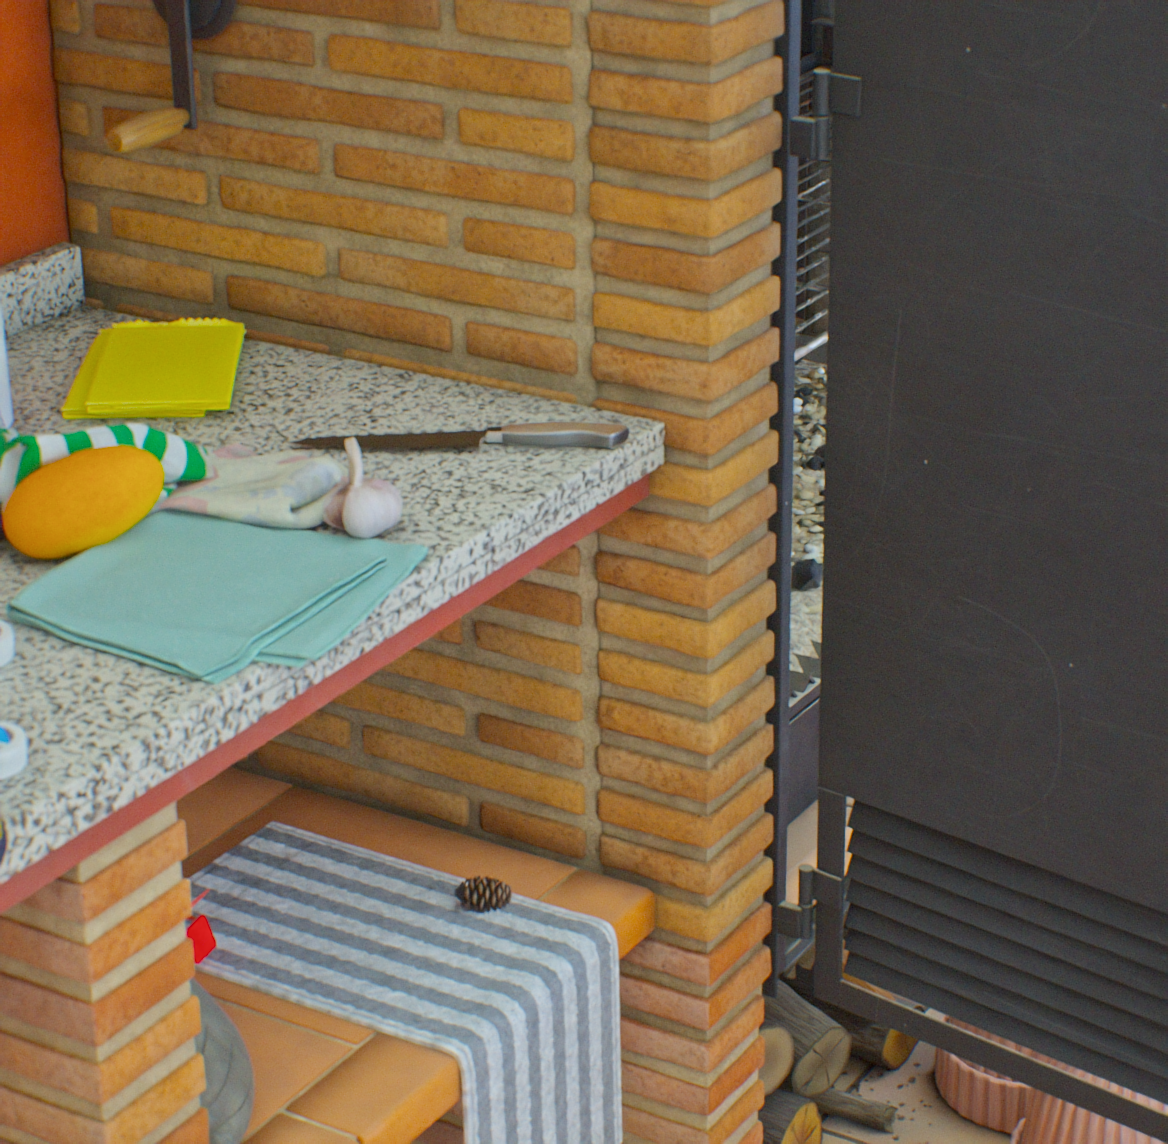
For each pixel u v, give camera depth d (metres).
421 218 2.355
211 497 2.094
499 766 2.526
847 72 2.254
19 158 2.501
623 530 2.361
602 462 2.223
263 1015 2.303
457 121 2.308
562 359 2.331
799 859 2.630
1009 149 2.179
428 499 2.154
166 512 2.105
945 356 2.280
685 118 2.192
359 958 2.370
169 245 2.510
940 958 2.500
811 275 3.577
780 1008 2.947
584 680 2.445
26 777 1.756
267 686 1.901
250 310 2.488
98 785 1.769
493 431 2.249
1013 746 2.361
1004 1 2.140
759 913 2.547
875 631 2.419
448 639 2.502
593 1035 2.413
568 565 2.405
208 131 2.442
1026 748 2.353
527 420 2.302
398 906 2.445
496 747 2.524
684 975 2.498
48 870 1.764
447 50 2.287
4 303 2.491
